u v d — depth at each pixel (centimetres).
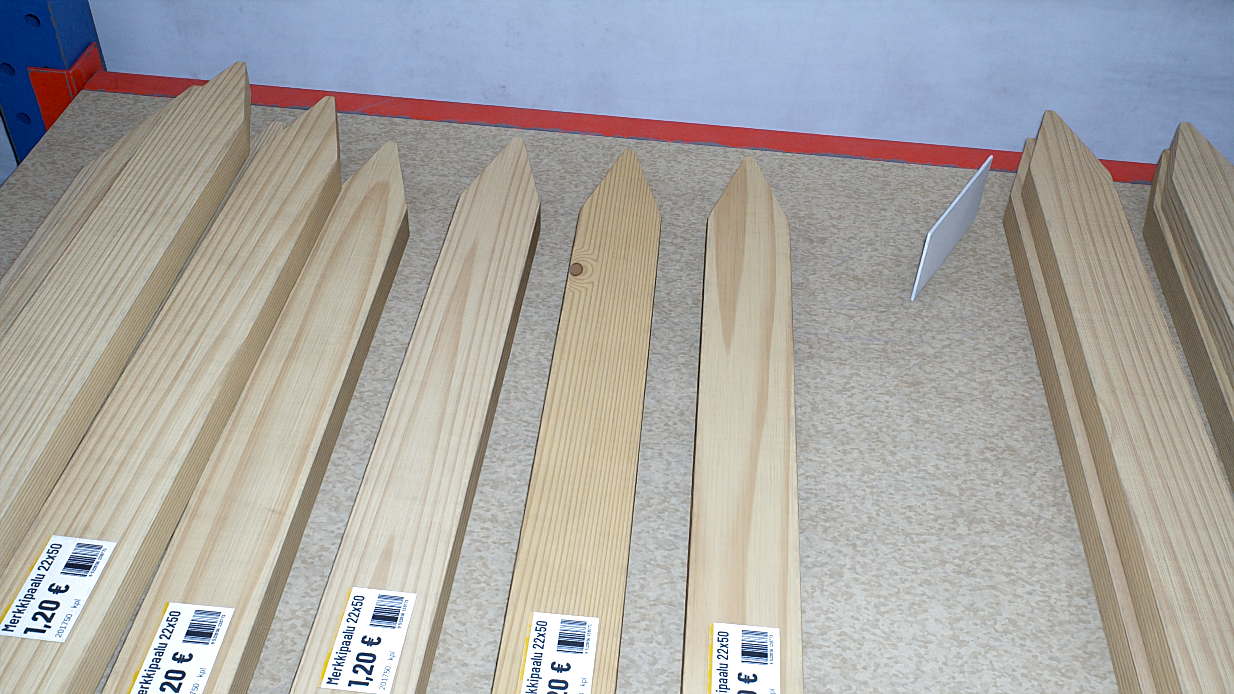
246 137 72.7
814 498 61.0
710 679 50.6
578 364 64.3
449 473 58.3
